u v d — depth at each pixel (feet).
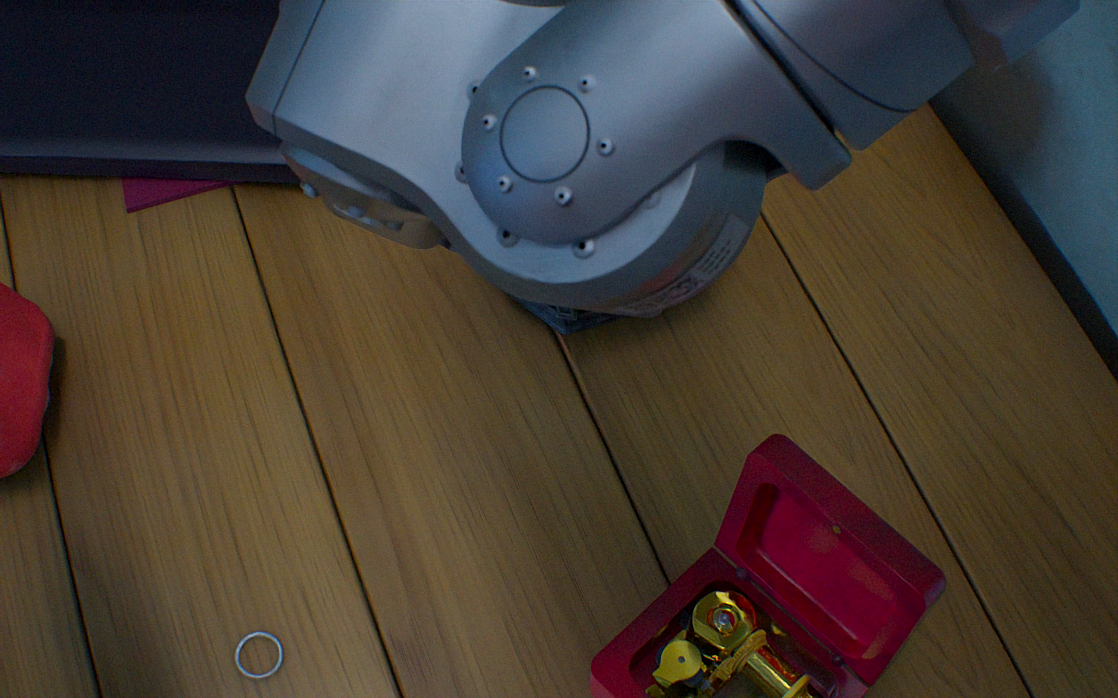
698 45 0.717
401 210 0.857
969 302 2.064
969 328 2.038
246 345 2.023
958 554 1.842
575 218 0.753
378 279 2.086
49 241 2.130
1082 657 1.754
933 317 2.049
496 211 0.772
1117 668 1.744
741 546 1.719
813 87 0.724
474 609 1.802
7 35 2.280
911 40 0.717
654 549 1.855
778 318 2.048
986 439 1.936
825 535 1.604
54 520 1.867
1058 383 1.986
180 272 2.095
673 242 0.758
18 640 1.768
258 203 2.167
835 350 2.017
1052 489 1.891
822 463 1.917
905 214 2.154
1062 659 1.754
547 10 0.780
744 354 2.014
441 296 2.069
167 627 1.783
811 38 0.710
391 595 1.812
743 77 0.718
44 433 1.943
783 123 0.731
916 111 2.274
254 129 2.148
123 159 2.133
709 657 1.712
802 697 1.654
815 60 0.715
